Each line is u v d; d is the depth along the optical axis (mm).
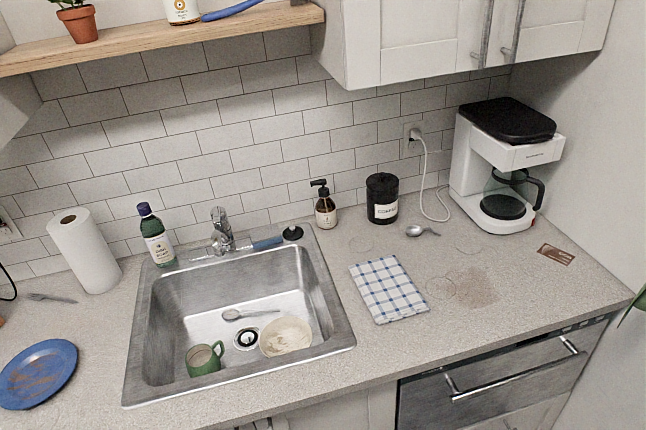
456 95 1224
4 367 927
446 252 1139
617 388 1075
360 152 1255
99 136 1029
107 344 983
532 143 1010
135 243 1237
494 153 1049
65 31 887
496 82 1232
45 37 883
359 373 862
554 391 1201
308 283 1280
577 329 1008
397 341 918
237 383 868
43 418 835
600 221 1021
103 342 989
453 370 957
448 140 1312
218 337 1194
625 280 981
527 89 1178
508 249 1125
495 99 1187
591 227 1055
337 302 1023
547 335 978
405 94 1180
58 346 971
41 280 1199
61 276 1206
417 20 762
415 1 741
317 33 937
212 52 985
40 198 1080
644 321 949
